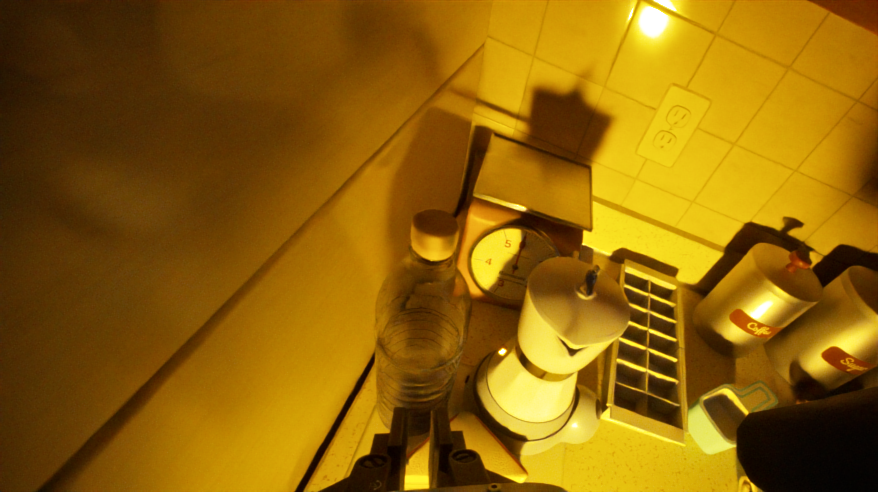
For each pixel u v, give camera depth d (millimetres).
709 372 668
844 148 581
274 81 178
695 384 640
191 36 134
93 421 147
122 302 142
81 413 141
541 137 642
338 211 280
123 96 119
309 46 192
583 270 376
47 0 96
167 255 154
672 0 489
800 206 657
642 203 700
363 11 227
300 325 282
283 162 203
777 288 584
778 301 595
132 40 117
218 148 160
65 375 131
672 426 525
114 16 110
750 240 719
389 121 312
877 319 580
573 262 383
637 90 569
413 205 454
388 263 435
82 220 120
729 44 512
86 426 145
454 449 165
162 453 188
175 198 149
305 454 382
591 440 519
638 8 500
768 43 505
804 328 674
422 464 393
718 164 628
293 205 224
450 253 268
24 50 95
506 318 600
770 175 627
